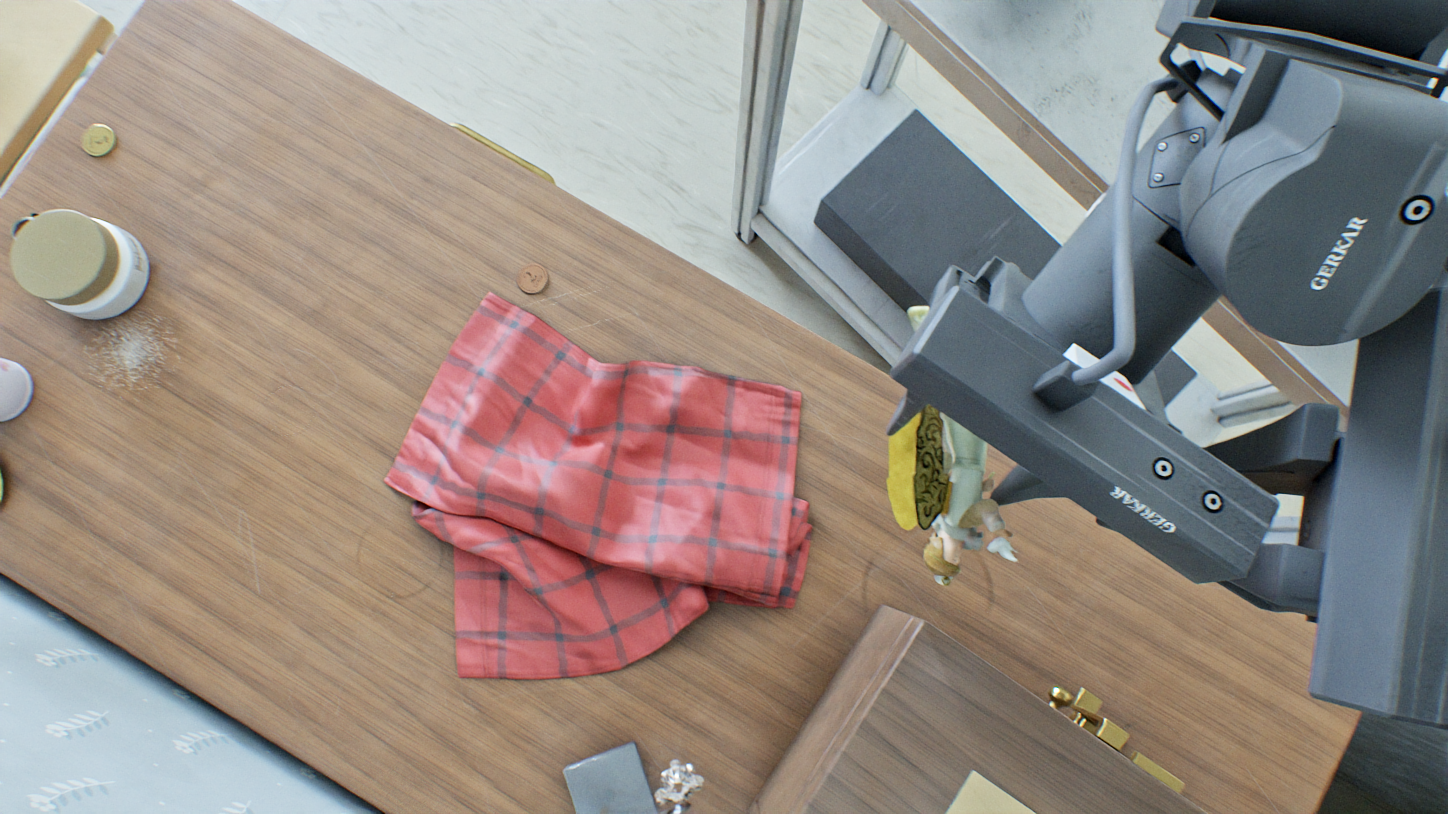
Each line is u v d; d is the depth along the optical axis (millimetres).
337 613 657
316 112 708
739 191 1382
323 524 666
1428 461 269
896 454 487
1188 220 303
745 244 1589
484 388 663
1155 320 348
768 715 652
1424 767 952
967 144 1619
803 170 1452
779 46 953
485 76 1624
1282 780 650
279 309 687
